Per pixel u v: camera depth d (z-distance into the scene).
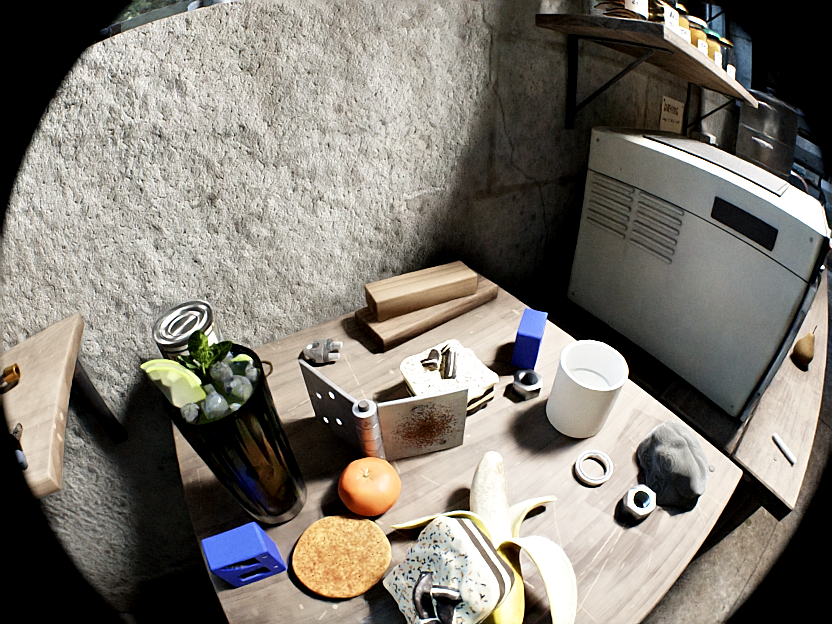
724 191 0.353
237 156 0.352
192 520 0.276
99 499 0.412
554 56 0.498
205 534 0.265
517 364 0.440
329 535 0.272
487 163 0.544
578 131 0.615
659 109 0.733
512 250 0.673
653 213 0.464
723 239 0.379
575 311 0.667
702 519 0.257
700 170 0.373
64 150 0.221
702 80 0.586
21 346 0.251
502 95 0.492
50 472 0.150
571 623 0.201
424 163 0.487
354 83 0.379
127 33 0.201
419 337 0.491
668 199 0.434
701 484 0.264
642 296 0.529
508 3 0.406
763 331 0.355
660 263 0.482
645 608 0.202
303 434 0.369
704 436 0.432
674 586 0.802
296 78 0.340
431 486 0.324
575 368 0.385
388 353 0.467
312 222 0.444
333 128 0.397
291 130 0.371
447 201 0.541
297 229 0.438
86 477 0.384
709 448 0.322
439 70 0.423
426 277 0.506
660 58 0.481
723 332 0.415
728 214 0.357
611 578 0.233
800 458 0.342
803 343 0.487
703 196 0.384
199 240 0.372
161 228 0.338
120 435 0.389
